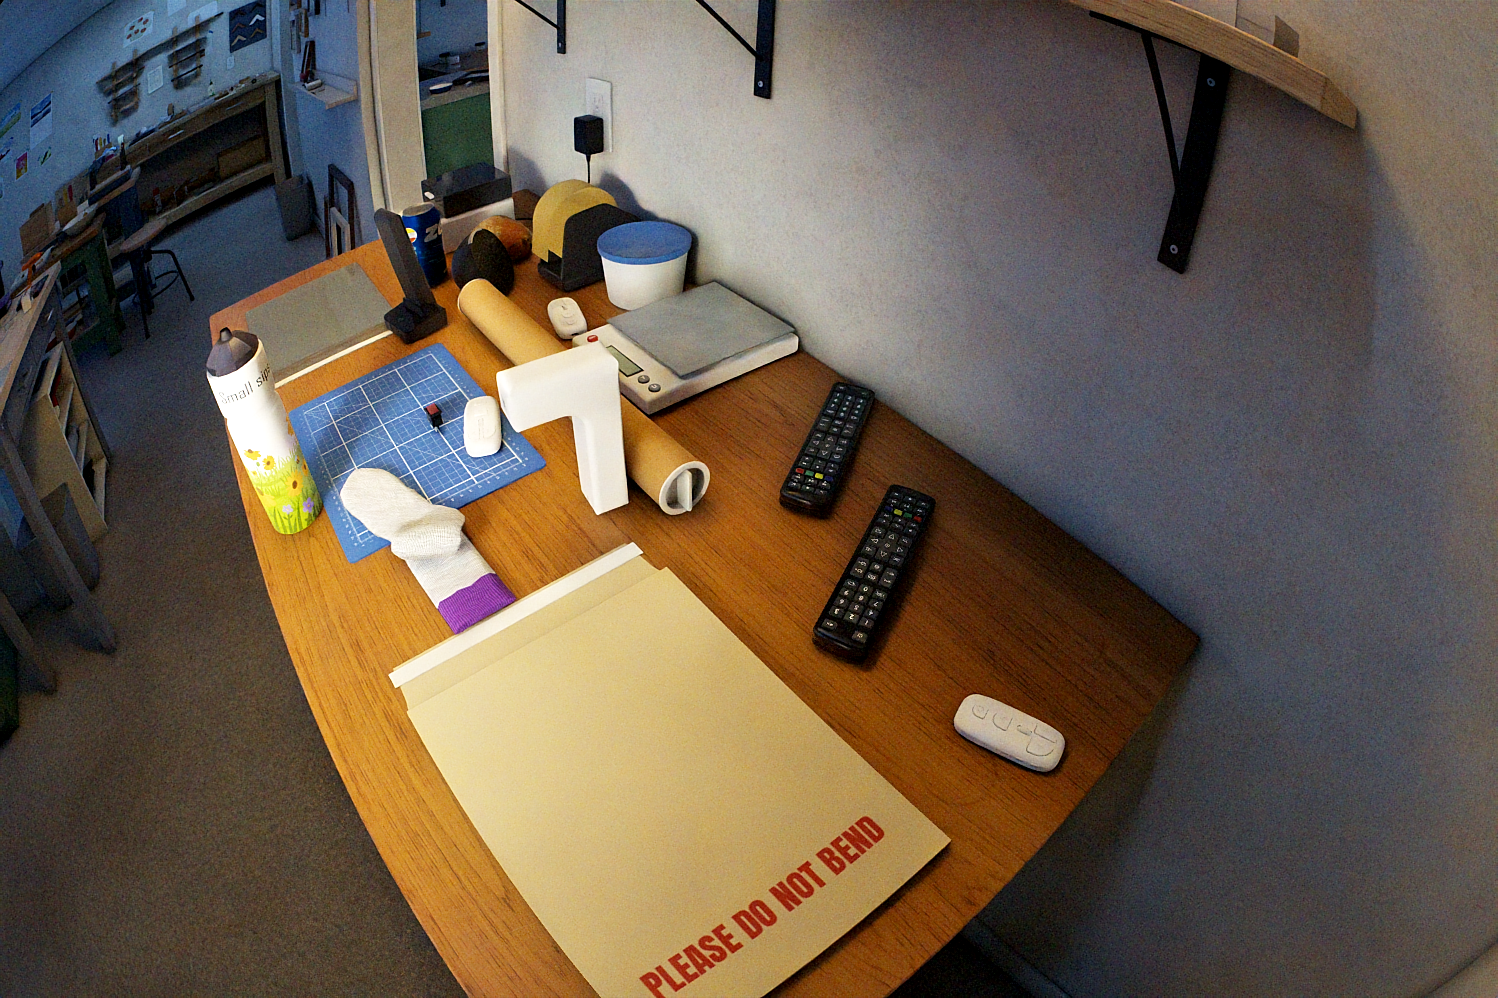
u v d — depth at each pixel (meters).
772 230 0.848
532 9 0.915
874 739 0.537
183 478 1.986
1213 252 0.459
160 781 1.233
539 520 0.679
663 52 0.835
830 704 0.558
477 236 0.937
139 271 2.519
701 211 0.933
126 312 2.954
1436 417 0.338
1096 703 0.559
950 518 0.706
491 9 1.091
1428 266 0.298
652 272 0.909
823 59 0.662
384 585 0.612
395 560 0.634
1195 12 0.207
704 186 0.905
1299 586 0.501
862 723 0.546
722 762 0.507
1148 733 0.706
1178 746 0.675
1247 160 0.396
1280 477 0.487
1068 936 0.960
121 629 1.520
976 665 0.586
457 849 0.450
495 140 1.294
